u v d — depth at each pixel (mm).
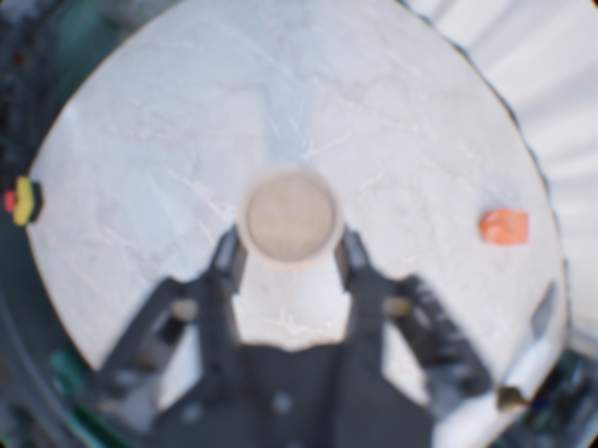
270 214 96
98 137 216
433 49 234
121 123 218
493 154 230
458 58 236
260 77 224
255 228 95
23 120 1034
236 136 221
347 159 223
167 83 221
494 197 228
